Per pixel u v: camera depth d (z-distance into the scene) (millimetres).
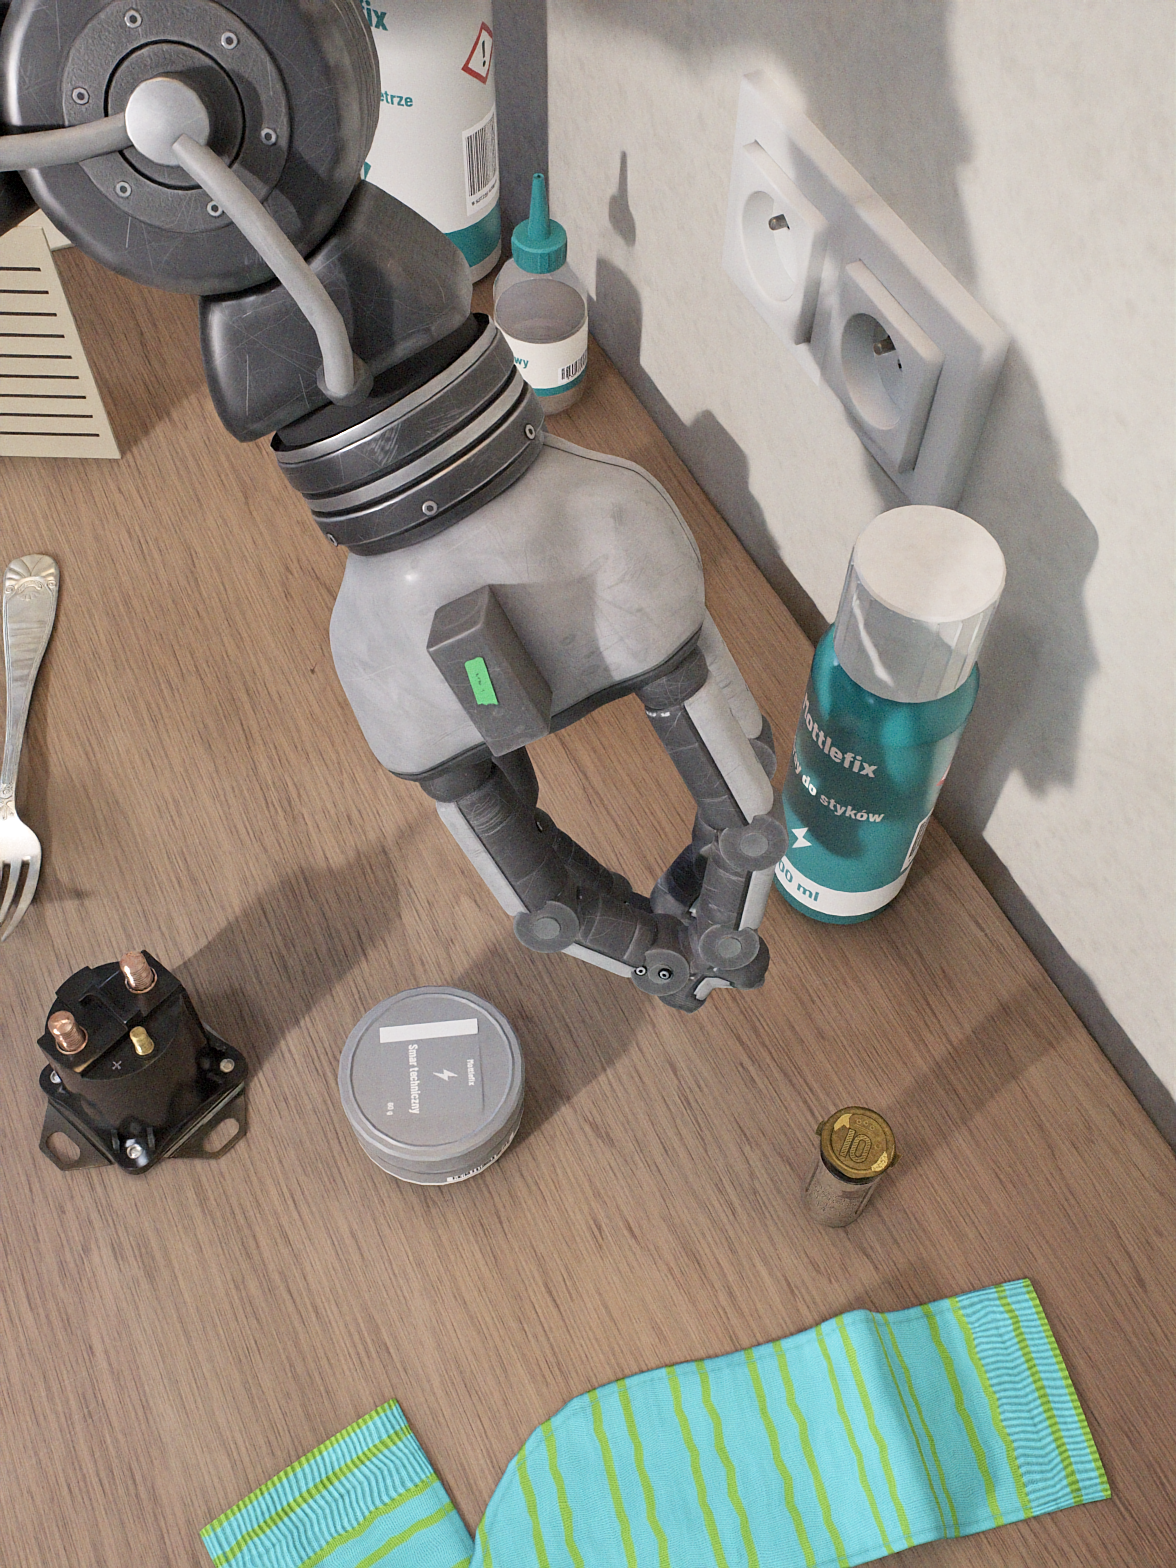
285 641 645
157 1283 503
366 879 585
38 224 781
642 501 355
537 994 560
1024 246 449
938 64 454
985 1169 528
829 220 523
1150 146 389
